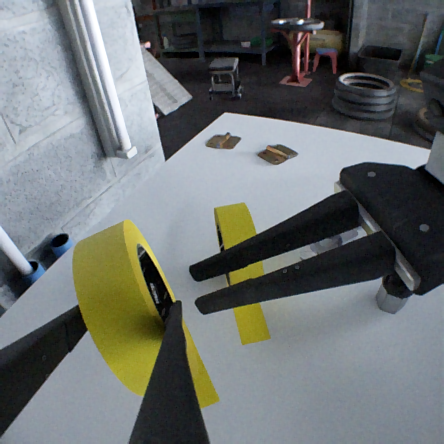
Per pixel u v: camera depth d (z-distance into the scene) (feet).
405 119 8.358
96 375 1.120
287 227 0.697
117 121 2.130
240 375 1.081
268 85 11.050
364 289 1.278
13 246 1.770
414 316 1.153
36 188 1.943
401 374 0.998
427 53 11.108
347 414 0.933
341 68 12.231
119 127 2.164
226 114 2.685
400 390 0.958
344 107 8.587
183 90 8.241
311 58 13.618
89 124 2.161
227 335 1.202
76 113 2.043
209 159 2.149
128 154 2.293
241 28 14.460
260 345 1.157
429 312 1.154
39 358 0.387
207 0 14.183
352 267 0.587
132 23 2.154
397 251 0.590
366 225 0.674
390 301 1.138
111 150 2.317
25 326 1.303
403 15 10.666
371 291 1.267
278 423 0.944
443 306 1.162
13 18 1.442
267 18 13.509
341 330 1.159
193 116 9.512
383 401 0.943
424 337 1.082
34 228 2.018
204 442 0.225
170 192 1.915
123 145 2.265
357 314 1.199
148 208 1.824
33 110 1.743
